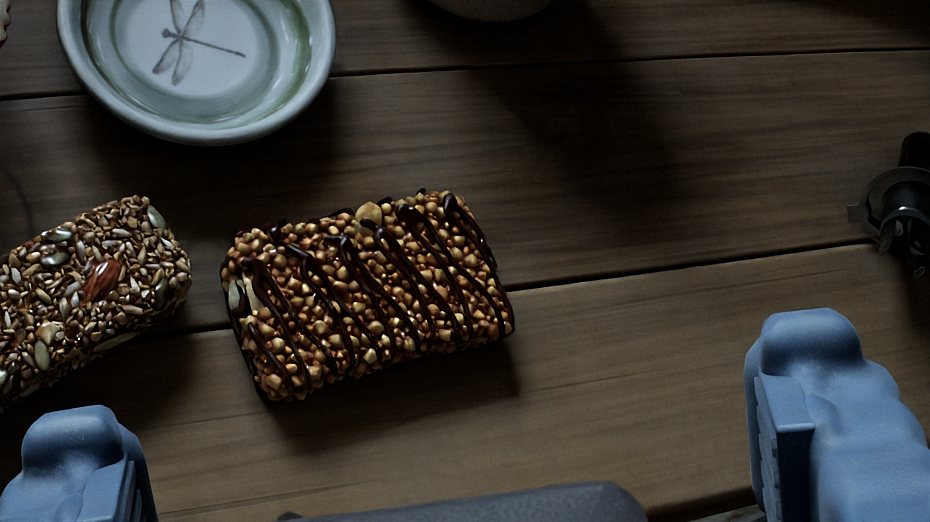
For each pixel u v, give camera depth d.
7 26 0.409
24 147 0.433
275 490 0.413
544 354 0.466
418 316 0.438
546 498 0.084
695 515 0.485
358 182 0.471
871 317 0.524
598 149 0.513
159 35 0.459
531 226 0.487
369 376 0.440
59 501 0.197
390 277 0.440
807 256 0.526
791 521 0.185
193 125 0.444
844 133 0.563
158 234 0.414
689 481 0.464
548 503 0.083
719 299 0.502
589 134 0.515
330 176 0.468
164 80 0.452
